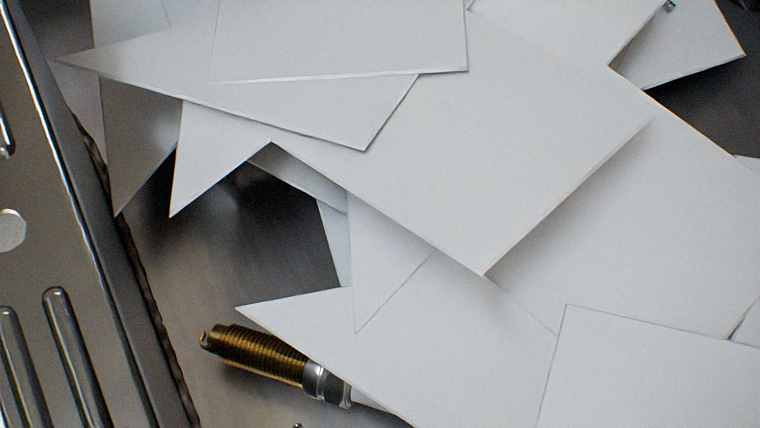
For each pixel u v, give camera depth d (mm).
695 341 312
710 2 381
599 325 317
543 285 323
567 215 330
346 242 349
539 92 323
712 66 372
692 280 322
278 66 336
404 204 302
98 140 386
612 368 311
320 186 347
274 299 356
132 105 366
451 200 301
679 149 335
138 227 370
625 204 330
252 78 333
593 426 305
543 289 323
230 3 357
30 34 297
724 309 319
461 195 302
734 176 332
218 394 342
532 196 300
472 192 302
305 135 321
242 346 332
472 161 309
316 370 322
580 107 318
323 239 365
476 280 326
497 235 293
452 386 315
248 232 367
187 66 340
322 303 324
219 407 340
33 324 228
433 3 349
